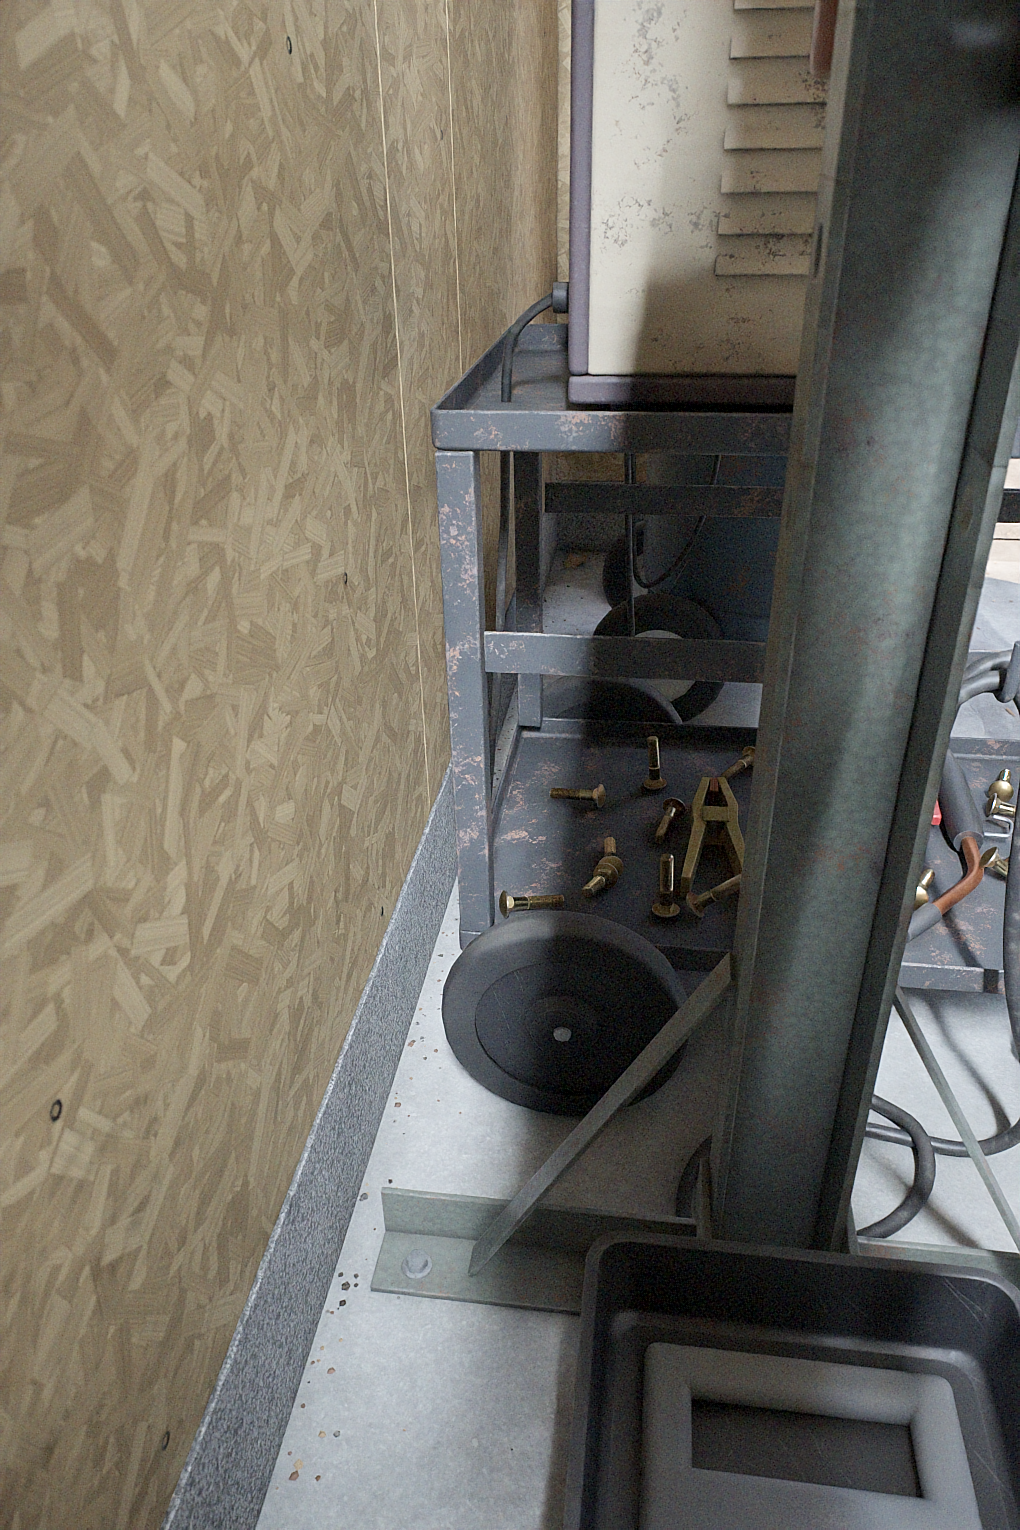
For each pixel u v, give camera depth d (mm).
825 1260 568
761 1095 667
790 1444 541
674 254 647
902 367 447
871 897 582
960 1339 577
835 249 389
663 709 1167
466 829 802
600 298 665
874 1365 575
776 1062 652
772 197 625
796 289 648
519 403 771
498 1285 747
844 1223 650
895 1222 779
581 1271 756
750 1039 645
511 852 987
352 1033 778
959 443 459
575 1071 859
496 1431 667
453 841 1149
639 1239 581
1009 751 1118
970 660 683
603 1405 556
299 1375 692
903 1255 724
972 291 429
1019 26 385
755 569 1350
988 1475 527
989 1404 554
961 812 977
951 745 1123
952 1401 545
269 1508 631
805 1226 723
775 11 581
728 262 644
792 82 596
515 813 1045
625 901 920
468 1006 831
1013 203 411
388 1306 741
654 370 682
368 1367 704
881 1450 538
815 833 566
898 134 406
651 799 1063
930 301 433
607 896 926
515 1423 671
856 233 425
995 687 655
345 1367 704
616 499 1040
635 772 1110
